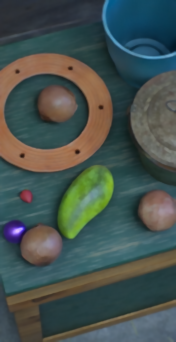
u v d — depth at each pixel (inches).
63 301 67.34
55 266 60.65
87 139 63.73
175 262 65.41
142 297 74.20
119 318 78.05
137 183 63.28
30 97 65.89
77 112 65.48
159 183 63.32
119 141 64.59
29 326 70.27
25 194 61.74
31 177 63.28
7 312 81.21
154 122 59.12
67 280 61.07
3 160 63.77
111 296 70.51
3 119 64.24
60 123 65.08
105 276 63.02
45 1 83.16
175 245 61.46
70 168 63.64
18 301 62.22
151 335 80.65
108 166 63.77
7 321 80.87
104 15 61.20
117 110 65.62
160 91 60.16
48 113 62.96
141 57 59.95
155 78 60.79
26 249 58.55
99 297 69.61
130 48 67.67
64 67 66.13
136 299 74.21
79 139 63.73
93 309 72.83
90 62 67.23
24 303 63.21
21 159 62.99
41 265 59.17
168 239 61.63
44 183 63.12
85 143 63.62
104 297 70.11
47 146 64.30
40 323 70.58
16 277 60.26
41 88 66.22
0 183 63.04
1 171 63.42
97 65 67.14
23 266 60.59
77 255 61.00
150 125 59.11
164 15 65.79
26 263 60.68
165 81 60.61
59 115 62.94
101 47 67.79
